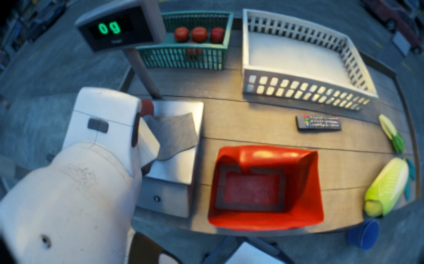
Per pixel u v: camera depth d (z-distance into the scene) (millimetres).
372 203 318
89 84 1532
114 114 113
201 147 468
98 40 211
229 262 484
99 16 162
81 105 102
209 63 577
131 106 119
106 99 111
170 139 362
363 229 730
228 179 434
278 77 423
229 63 581
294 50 601
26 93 1729
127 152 116
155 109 396
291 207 361
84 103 103
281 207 401
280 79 438
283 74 408
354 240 767
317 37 582
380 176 343
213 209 388
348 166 431
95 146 101
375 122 489
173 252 942
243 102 519
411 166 370
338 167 433
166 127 371
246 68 409
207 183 431
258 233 377
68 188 51
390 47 1187
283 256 693
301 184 335
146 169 194
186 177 336
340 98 461
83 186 62
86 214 51
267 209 401
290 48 605
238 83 546
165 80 558
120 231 71
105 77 1548
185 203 353
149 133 204
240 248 506
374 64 589
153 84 384
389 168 332
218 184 430
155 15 191
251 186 426
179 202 354
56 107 1449
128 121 117
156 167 343
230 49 611
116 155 112
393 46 1120
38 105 1513
